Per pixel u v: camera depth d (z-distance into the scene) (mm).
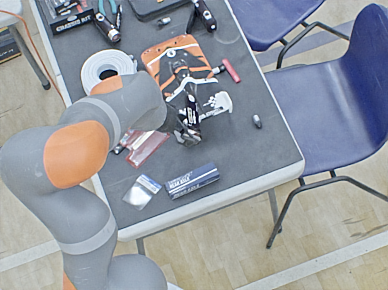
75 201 1886
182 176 2576
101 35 2866
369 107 2950
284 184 3390
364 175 3381
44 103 3641
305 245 3271
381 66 2818
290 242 3281
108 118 1967
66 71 2813
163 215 2564
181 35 2710
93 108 1954
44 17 2917
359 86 2998
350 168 3399
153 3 2901
